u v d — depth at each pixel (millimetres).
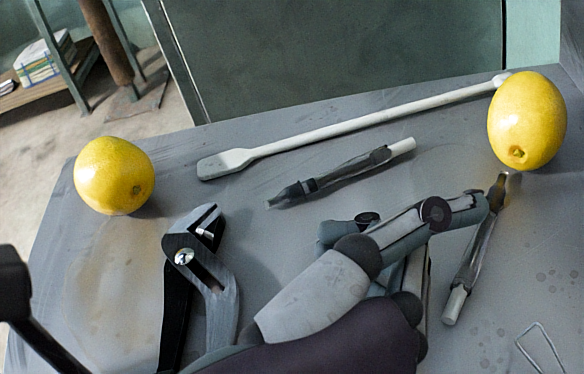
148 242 356
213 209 346
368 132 387
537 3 444
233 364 162
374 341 172
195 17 557
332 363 165
